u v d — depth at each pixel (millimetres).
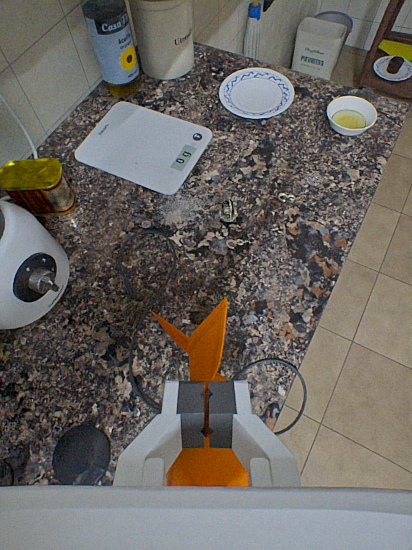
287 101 751
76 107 797
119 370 538
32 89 693
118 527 88
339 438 1287
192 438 134
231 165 702
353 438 1285
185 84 812
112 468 481
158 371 535
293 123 743
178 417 127
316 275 591
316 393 1358
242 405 130
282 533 86
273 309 569
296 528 87
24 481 480
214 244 626
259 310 569
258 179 684
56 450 489
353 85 2086
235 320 564
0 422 514
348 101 723
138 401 518
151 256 622
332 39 1783
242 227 639
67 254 632
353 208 644
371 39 2161
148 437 119
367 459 1254
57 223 662
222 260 611
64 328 572
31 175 610
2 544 87
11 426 511
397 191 1744
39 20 649
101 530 87
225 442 134
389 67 1906
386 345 1424
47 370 544
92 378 535
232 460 183
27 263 490
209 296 584
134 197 680
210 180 689
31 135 736
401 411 1316
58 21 683
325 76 1956
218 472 185
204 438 135
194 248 625
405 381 1361
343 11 2117
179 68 804
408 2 1968
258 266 603
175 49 764
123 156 702
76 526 88
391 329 1451
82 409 517
